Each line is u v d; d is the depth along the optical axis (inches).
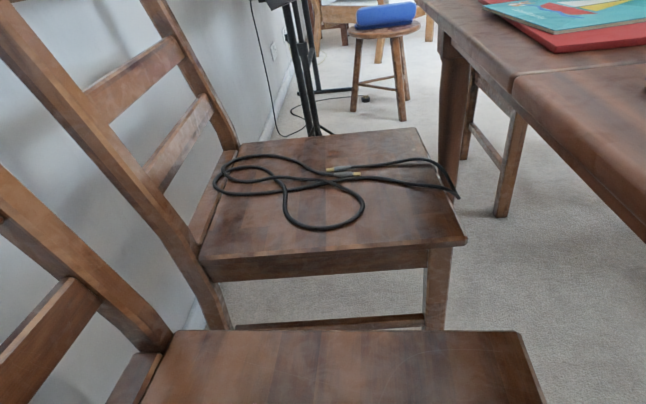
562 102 11.16
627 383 31.45
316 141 35.62
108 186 28.37
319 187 29.11
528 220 48.94
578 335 35.25
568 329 35.84
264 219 26.49
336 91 94.84
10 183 12.97
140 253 31.48
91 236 26.16
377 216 25.46
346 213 26.08
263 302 42.39
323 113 85.17
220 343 18.56
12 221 13.10
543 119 11.53
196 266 24.51
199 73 31.48
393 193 27.44
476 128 55.22
